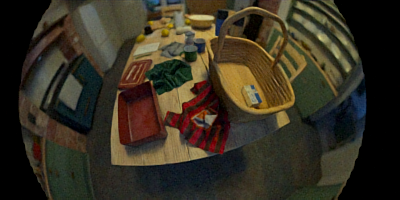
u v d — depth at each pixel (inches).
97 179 28.45
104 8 43.85
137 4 69.21
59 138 17.16
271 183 28.25
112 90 59.47
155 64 22.20
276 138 39.81
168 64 20.16
